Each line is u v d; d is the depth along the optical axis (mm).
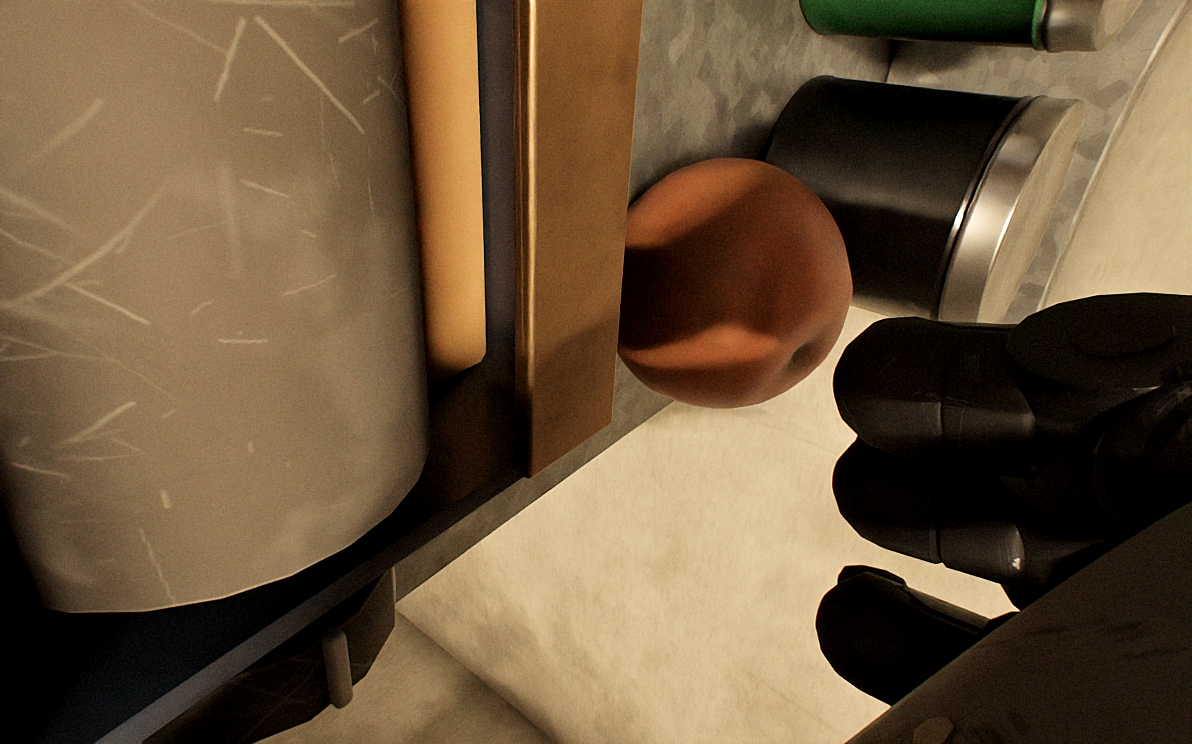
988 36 242
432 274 135
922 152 252
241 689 103
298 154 72
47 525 79
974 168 242
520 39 95
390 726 803
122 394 73
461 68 125
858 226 263
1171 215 323
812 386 451
